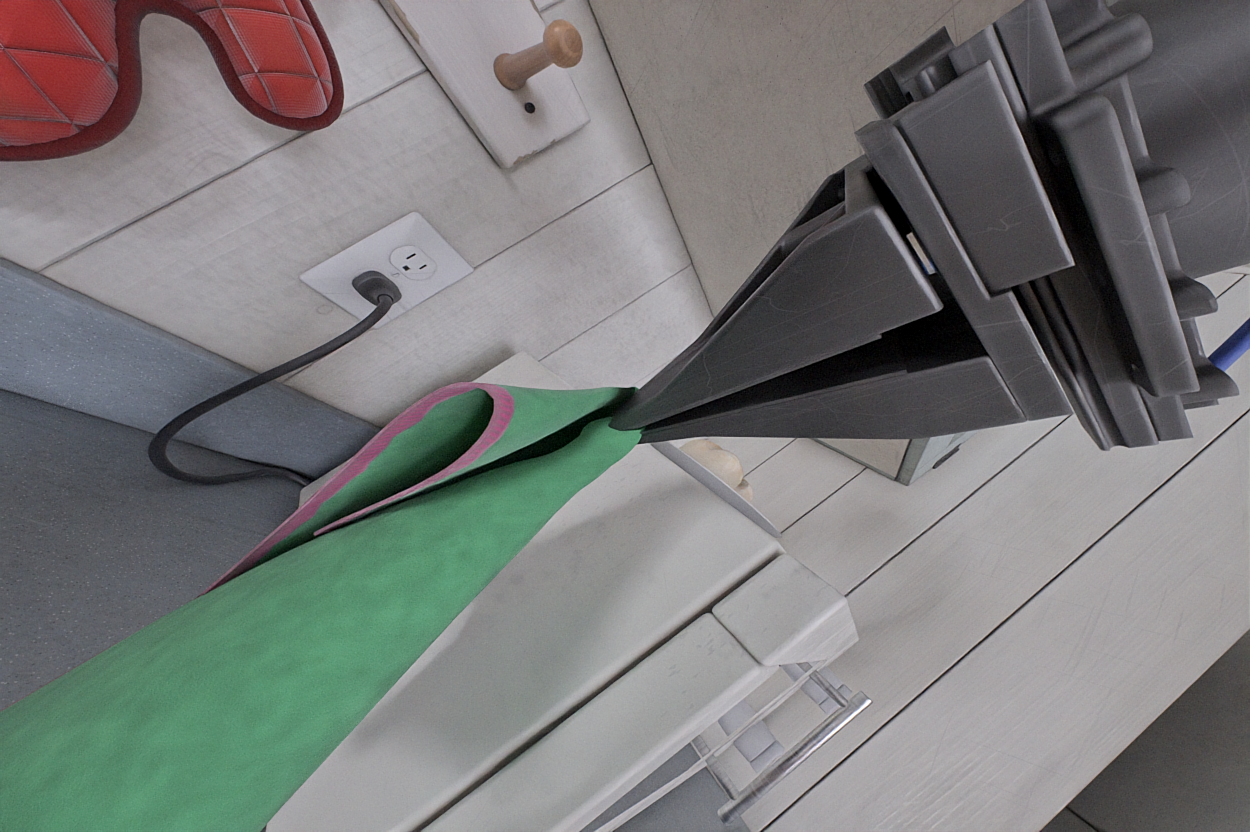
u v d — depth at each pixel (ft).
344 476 0.264
